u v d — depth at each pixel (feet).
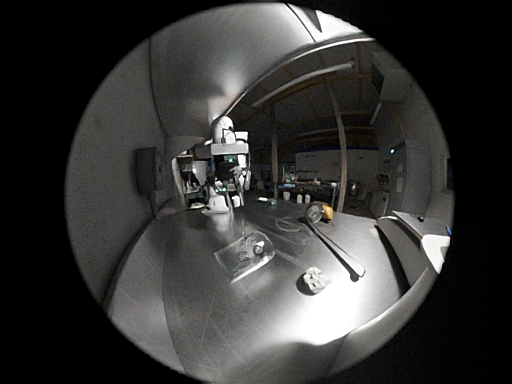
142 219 0.353
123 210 0.167
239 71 0.314
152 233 0.387
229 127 0.757
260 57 0.187
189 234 0.825
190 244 0.674
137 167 0.308
